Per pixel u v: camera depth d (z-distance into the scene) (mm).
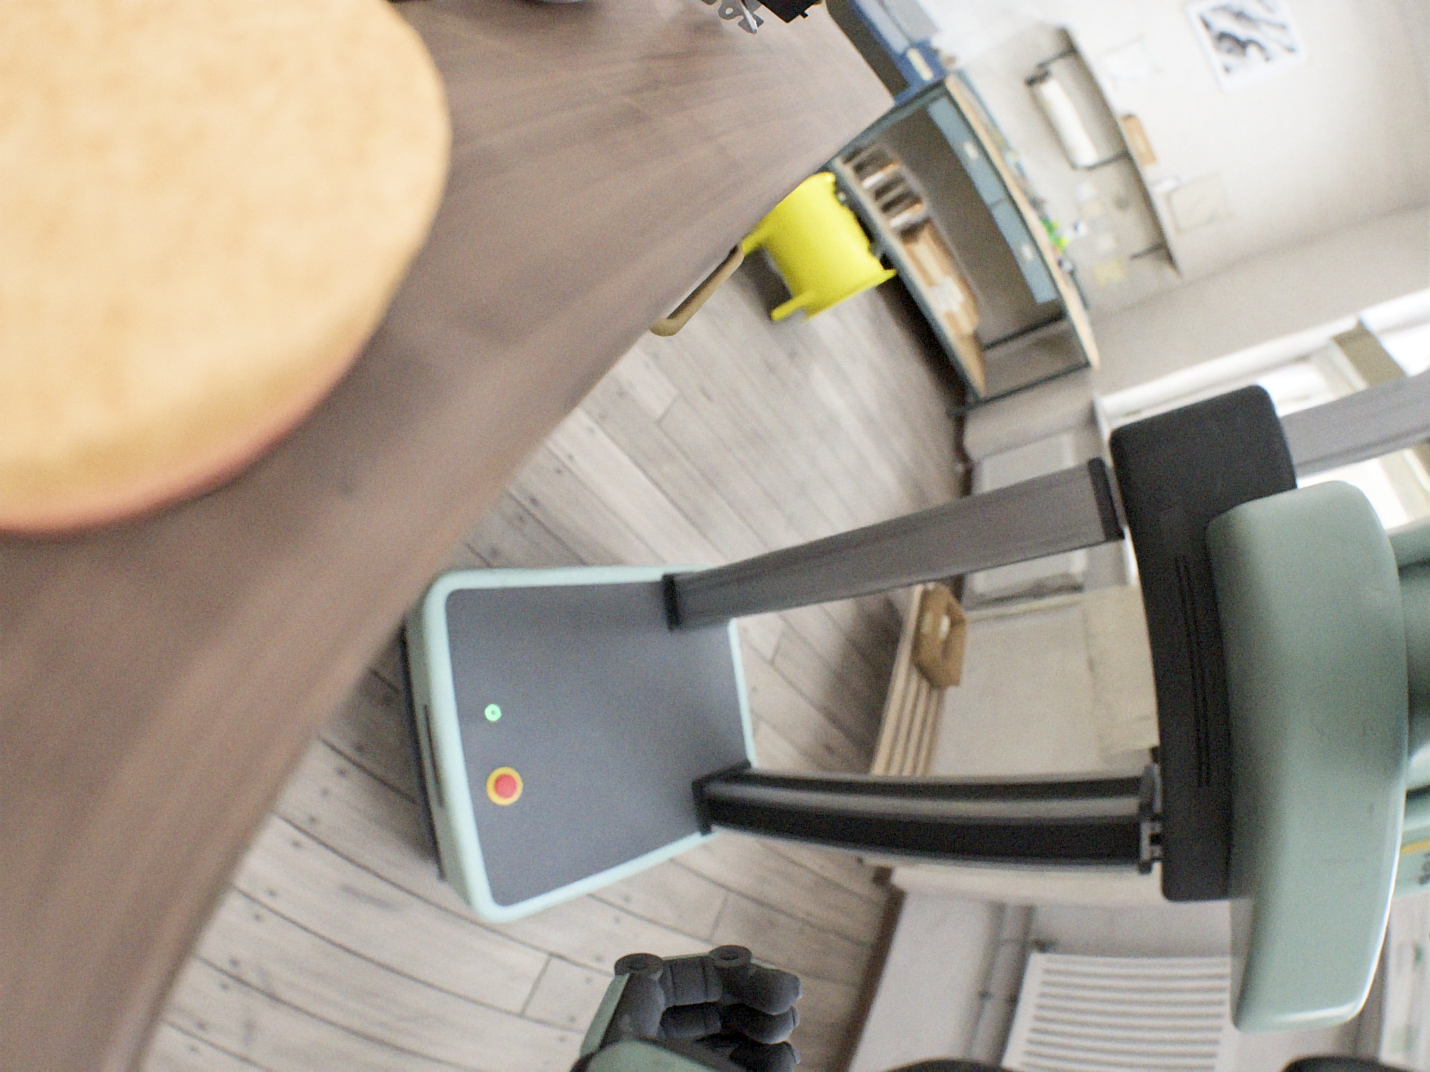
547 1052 763
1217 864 318
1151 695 1061
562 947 865
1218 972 722
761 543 1531
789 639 1522
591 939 909
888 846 614
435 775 628
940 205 2715
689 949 1050
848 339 2259
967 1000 1186
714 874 1152
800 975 1252
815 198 1560
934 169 2573
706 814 846
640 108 119
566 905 899
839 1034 1295
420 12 76
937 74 1670
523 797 663
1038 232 2018
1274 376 1689
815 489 1786
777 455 1680
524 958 810
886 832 618
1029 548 515
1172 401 2128
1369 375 1197
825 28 317
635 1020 107
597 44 114
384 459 63
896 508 2183
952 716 1833
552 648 750
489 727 658
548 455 1118
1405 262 1118
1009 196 1978
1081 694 1528
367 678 776
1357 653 145
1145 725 1034
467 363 74
